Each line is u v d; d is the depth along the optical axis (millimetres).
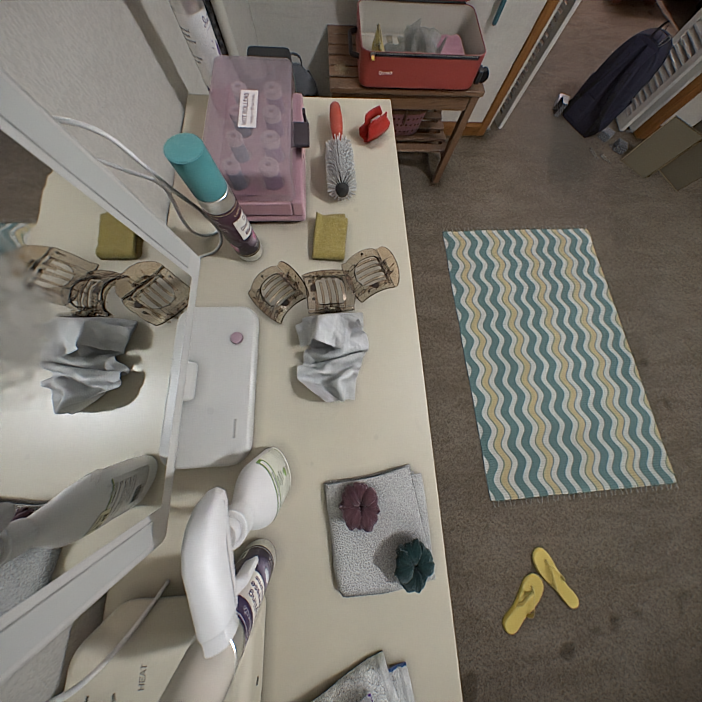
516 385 1152
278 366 382
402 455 359
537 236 1371
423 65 882
